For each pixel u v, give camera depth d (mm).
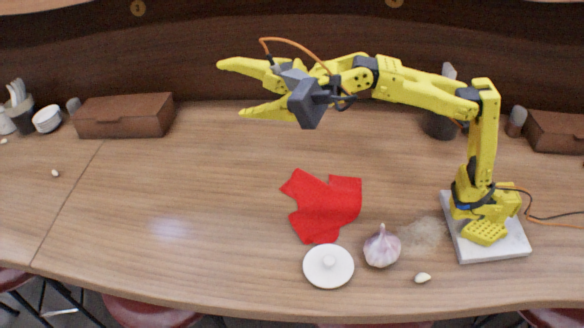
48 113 778
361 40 677
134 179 617
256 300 433
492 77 686
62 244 497
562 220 488
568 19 556
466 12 590
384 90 334
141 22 675
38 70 768
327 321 431
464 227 465
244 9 650
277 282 453
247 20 667
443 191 545
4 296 1250
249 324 1228
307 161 638
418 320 422
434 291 424
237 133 712
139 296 446
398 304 416
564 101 690
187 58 740
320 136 694
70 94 826
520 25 581
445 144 664
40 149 714
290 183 590
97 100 744
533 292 395
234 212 551
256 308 425
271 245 501
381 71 327
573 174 576
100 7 643
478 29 611
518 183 568
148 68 762
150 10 654
